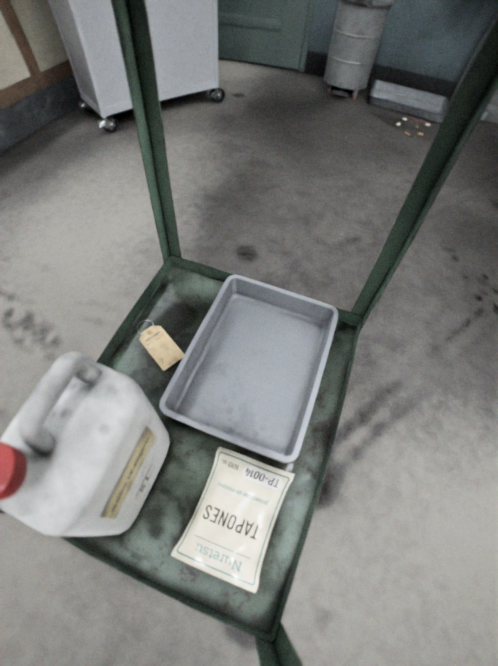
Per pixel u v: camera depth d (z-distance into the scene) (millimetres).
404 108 1592
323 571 531
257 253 941
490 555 544
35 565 510
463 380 747
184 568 427
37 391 269
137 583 508
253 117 1452
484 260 988
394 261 502
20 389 689
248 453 522
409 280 915
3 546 521
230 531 429
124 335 628
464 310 866
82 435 302
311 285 885
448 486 614
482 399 721
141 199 1066
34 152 1255
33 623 466
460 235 1049
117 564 417
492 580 522
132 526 453
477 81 283
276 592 414
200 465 508
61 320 794
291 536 456
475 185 1246
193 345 564
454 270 951
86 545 432
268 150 1273
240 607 403
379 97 1595
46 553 522
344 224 1033
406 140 1422
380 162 1278
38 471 268
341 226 1026
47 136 1335
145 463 415
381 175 1220
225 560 411
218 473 487
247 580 406
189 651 459
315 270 915
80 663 444
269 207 1060
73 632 463
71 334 773
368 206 1096
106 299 834
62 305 819
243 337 632
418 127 1524
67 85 1429
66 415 312
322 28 1662
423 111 1565
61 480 277
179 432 535
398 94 1774
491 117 1629
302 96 1643
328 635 477
